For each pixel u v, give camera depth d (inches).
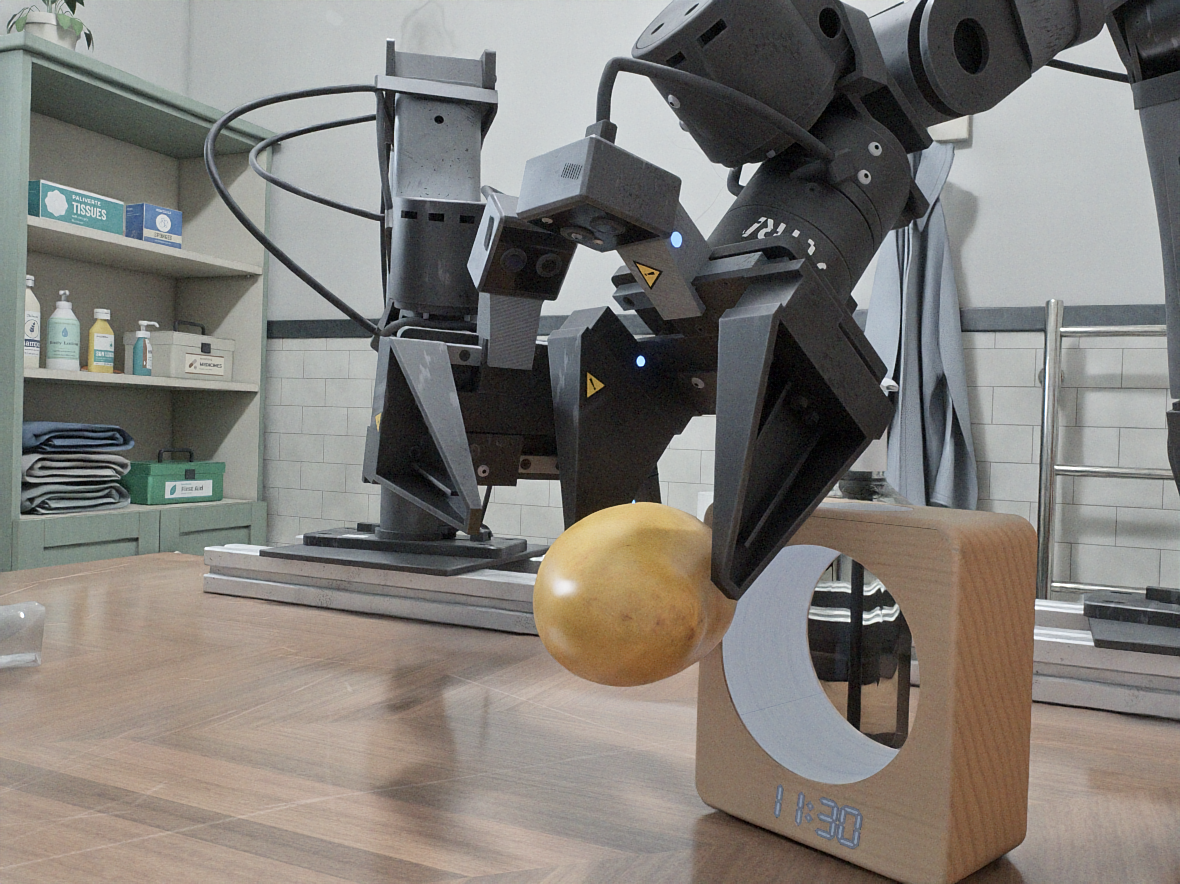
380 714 21.34
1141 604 25.42
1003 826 14.42
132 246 92.01
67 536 85.79
